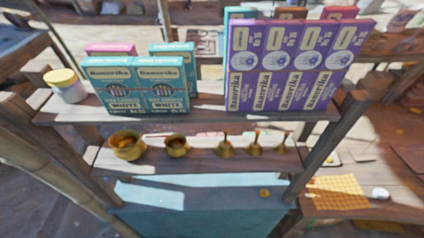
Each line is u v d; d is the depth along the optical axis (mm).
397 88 2577
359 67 3441
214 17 4876
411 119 2615
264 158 773
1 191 1946
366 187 1195
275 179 1094
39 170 635
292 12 407
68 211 1801
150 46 459
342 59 417
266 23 361
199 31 2433
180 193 1036
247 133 1091
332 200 1138
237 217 1124
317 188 1185
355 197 1152
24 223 1762
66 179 723
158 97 474
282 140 755
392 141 2369
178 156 738
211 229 1306
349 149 1345
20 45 2174
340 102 557
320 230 1713
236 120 520
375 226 1725
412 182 1226
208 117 514
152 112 511
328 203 1126
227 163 756
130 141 794
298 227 1414
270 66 424
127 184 1067
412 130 2489
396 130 2485
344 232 1710
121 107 495
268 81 454
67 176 728
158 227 1231
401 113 2689
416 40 2275
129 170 733
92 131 754
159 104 491
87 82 607
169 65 410
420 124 2558
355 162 1306
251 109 521
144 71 419
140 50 3754
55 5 5100
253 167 746
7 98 465
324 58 415
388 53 2154
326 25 363
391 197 1160
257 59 411
